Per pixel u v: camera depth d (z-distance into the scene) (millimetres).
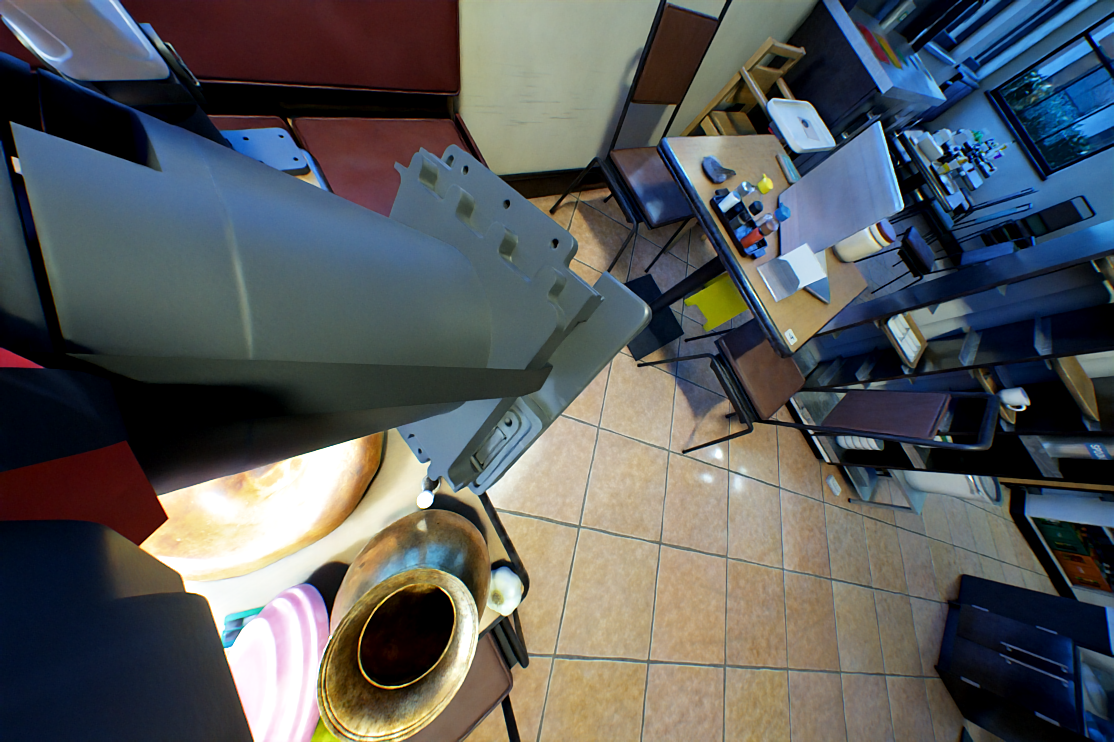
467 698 483
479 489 104
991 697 1515
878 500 1923
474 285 66
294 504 255
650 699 1030
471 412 77
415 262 52
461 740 470
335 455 268
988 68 3366
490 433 97
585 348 82
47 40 173
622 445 1262
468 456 92
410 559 213
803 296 793
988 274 1074
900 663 1588
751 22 1125
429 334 53
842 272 938
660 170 1124
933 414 753
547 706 905
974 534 2329
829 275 894
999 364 1041
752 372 1013
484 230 74
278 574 264
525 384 66
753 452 1574
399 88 698
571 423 1195
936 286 1237
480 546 260
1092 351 888
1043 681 1459
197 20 481
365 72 639
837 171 722
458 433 81
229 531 237
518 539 1000
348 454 271
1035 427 1053
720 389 1605
